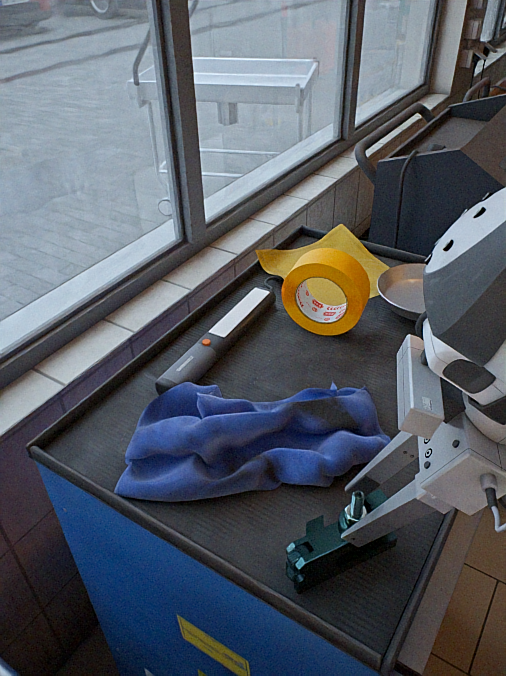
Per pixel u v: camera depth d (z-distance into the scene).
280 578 0.550
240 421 0.644
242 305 0.881
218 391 0.738
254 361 0.815
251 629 0.596
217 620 0.637
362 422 0.673
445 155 1.218
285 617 0.534
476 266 0.263
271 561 0.565
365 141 1.391
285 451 0.630
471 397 0.410
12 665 1.224
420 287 0.933
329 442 0.641
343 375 0.786
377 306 0.918
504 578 1.539
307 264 0.795
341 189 1.923
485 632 1.426
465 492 0.416
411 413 0.393
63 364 1.137
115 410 0.741
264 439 0.680
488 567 1.565
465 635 1.421
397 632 0.490
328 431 0.688
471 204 1.244
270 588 0.524
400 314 0.864
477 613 1.465
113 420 0.727
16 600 1.165
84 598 1.381
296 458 0.624
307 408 0.689
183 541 0.566
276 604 0.521
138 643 0.877
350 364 0.804
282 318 0.898
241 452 0.673
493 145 1.291
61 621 1.328
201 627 0.678
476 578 1.540
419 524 0.594
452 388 0.431
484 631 1.428
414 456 0.516
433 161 1.240
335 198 1.904
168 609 0.711
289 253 1.061
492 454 0.406
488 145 1.280
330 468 0.616
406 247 1.388
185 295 1.333
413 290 0.926
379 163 1.311
